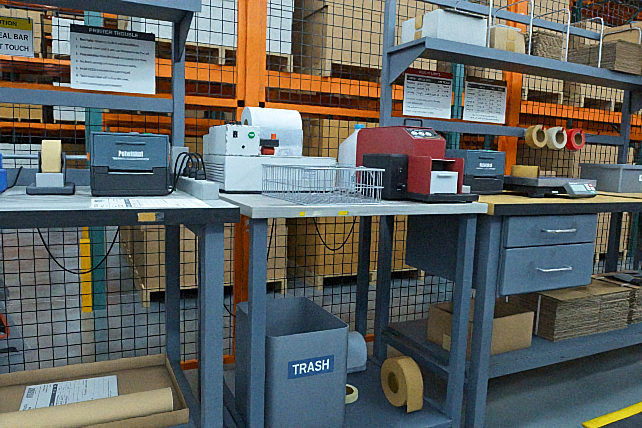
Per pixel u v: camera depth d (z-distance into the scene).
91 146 1.336
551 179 1.949
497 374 1.939
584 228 1.853
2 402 1.493
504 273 1.696
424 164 1.518
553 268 1.803
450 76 2.353
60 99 1.656
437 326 2.123
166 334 1.906
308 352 1.446
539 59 2.212
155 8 1.606
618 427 1.917
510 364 1.965
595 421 1.960
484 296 1.706
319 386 1.478
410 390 1.717
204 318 1.278
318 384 1.475
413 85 2.268
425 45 1.935
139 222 1.137
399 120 2.260
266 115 1.833
